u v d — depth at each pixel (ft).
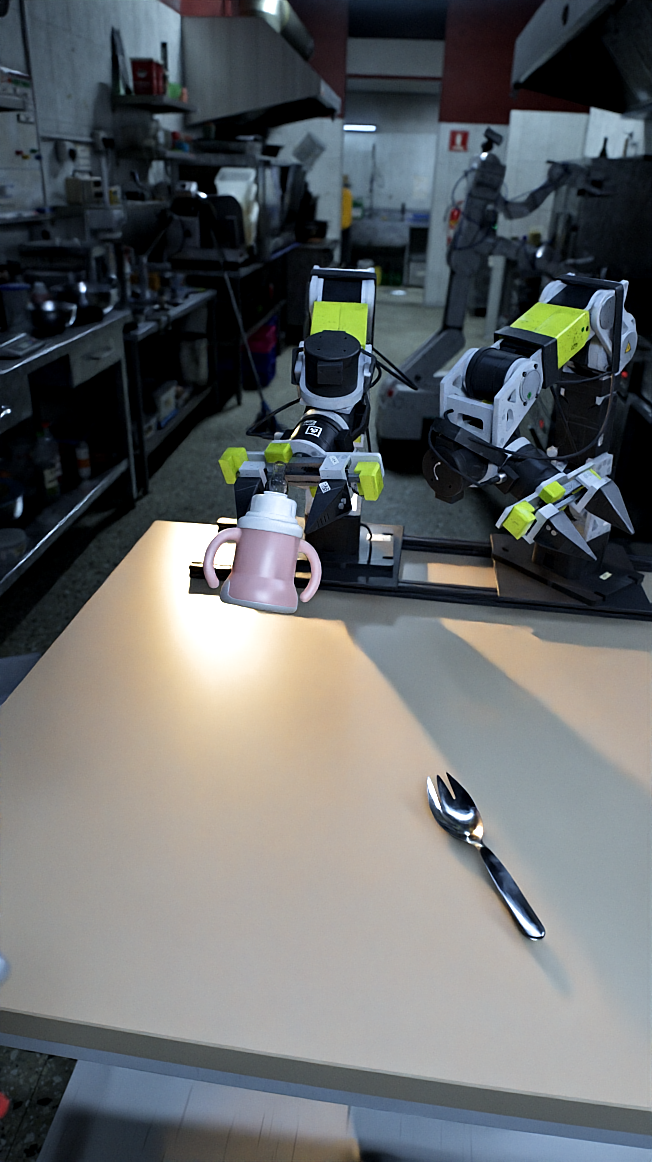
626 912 1.987
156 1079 3.516
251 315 17.223
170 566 3.640
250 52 17.236
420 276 35.355
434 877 2.072
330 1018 1.708
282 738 2.564
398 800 2.327
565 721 2.697
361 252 36.509
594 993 1.781
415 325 26.355
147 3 14.919
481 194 11.783
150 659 2.947
